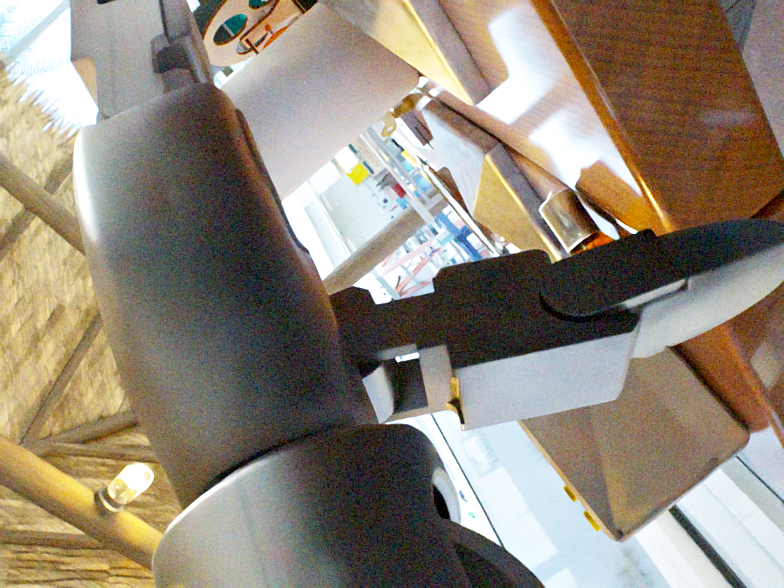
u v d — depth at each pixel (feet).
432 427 21.831
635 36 0.610
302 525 0.326
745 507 16.019
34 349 13.960
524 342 0.437
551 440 1.136
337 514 0.329
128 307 0.389
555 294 0.454
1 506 11.994
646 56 0.621
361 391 0.412
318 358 0.396
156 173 0.421
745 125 0.685
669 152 0.674
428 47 0.883
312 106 1.290
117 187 0.419
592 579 15.760
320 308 0.416
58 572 11.260
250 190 0.422
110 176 0.424
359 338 0.453
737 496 16.294
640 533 15.938
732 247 0.464
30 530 11.844
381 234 16.475
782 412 0.903
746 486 18.082
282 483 0.339
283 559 0.319
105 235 0.405
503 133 1.090
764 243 0.467
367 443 0.356
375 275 26.296
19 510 12.056
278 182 1.348
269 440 0.376
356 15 0.925
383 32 0.920
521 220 1.263
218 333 0.387
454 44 0.881
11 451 8.088
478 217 1.379
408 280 27.484
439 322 0.453
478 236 1.967
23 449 8.273
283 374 0.386
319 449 0.349
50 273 14.740
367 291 0.487
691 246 0.468
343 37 1.270
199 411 0.380
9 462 8.038
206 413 0.379
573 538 16.720
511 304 0.454
